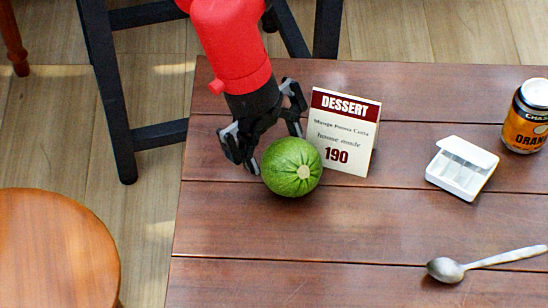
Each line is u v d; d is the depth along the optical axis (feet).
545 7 7.277
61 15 7.162
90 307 3.811
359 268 3.983
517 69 4.785
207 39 3.560
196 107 4.590
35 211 4.126
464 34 7.076
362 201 4.219
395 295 3.899
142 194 6.041
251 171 4.118
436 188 4.275
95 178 6.124
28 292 3.862
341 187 4.270
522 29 7.113
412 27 7.124
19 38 6.443
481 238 4.095
